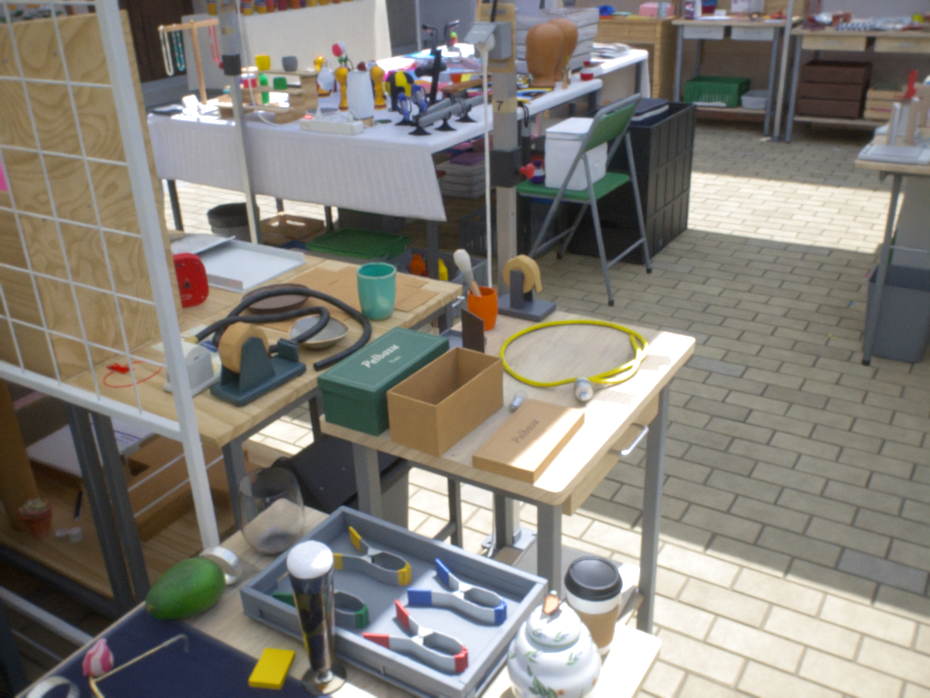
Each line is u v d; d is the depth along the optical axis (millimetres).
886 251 2998
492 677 1016
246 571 1200
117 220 1656
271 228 4575
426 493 2574
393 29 10943
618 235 4188
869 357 3168
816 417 2876
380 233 4062
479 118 3664
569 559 1980
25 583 2279
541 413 1410
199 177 4008
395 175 3417
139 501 2182
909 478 2556
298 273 2097
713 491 2529
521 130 3914
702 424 2864
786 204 4968
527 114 3836
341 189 3588
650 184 4027
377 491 1556
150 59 8233
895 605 2090
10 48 1422
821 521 2387
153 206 1197
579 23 4578
